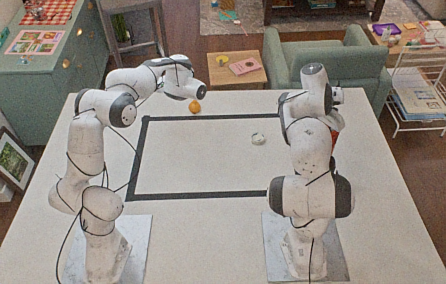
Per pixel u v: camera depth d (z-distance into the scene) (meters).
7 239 1.555
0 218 2.524
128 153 1.880
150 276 1.435
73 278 1.422
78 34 2.823
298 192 0.916
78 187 1.224
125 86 1.226
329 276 1.417
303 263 1.385
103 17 3.416
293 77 2.545
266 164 1.821
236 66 2.791
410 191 2.645
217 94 2.204
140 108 2.121
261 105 2.131
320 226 0.981
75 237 1.542
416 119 2.869
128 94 1.239
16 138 2.666
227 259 1.480
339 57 2.399
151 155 1.869
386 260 1.474
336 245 1.506
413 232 1.559
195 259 1.481
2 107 2.544
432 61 2.953
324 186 0.907
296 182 0.932
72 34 2.726
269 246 1.504
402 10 4.460
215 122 2.035
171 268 1.456
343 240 1.534
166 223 1.596
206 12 4.493
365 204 1.656
